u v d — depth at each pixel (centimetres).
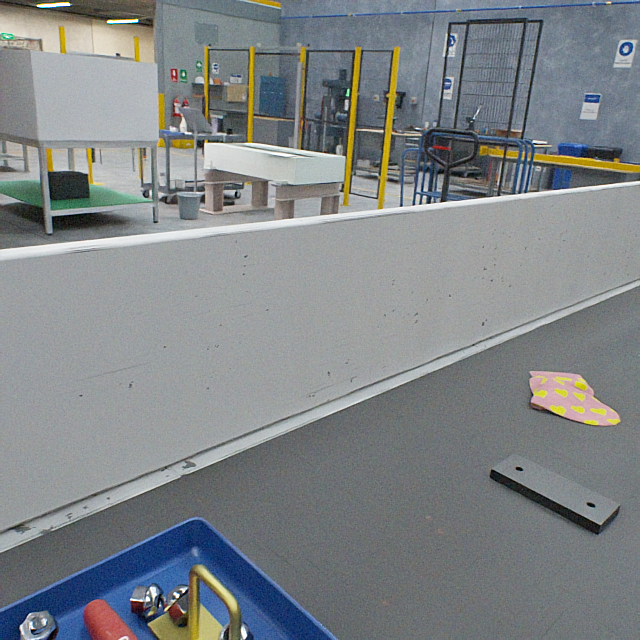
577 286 127.8
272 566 52.2
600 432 78.5
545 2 1149.1
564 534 58.9
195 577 41.6
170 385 61.2
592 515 60.1
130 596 47.6
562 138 1178.6
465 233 91.3
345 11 1460.7
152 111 602.1
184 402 63.1
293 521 57.9
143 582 49.1
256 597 47.5
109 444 58.2
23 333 49.3
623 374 97.0
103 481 59.0
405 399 83.5
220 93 1533.3
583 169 614.9
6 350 48.8
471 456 70.9
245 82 1579.7
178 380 61.7
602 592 52.1
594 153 1090.5
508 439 75.2
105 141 574.4
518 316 112.4
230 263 61.9
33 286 48.8
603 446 75.2
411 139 1320.3
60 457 55.0
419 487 64.5
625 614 50.0
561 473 68.9
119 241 53.5
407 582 51.6
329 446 70.8
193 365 62.5
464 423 78.2
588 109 1135.9
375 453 70.1
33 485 53.9
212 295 61.5
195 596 42.3
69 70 531.3
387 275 80.9
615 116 1107.6
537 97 1194.8
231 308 63.8
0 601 46.9
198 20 1432.3
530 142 482.3
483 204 92.4
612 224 131.2
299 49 846.7
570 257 120.9
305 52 833.2
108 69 557.1
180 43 1415.1
